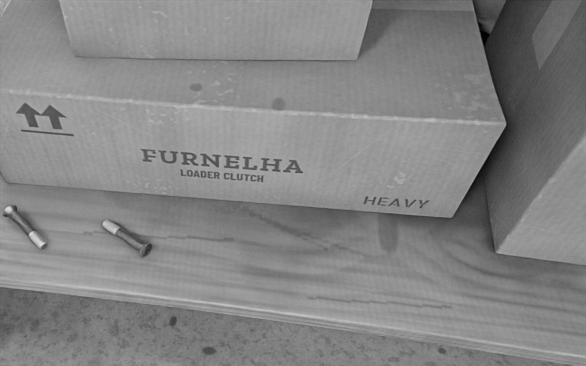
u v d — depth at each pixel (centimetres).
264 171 53.5
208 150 52.0
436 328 49.5
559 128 45.2
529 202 48.5
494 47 62.3
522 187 50.1
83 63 51.5
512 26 58.1
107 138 52.3
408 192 54.0
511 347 48.8
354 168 52.0
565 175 44.9
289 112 47.6
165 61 51.7
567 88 45.0
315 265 53.4
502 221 53.3
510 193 52.3
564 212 48.3
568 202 47.3
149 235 55.6
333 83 49.6
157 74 50.6
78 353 69.3
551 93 47.3
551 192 46.6
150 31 49.2
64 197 58.6
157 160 53.9
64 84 49.7
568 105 44.4
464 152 49.2
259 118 48.3
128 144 52.6
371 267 53.2
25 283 52.9
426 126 47.2
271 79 50.1
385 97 48.4
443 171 51.3
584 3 44.6
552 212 48.5
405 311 50.5
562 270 53.1
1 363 68.7
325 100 48.3
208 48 50.5
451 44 52.6
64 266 53.5
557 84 46.6
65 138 53.0
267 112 47.8
